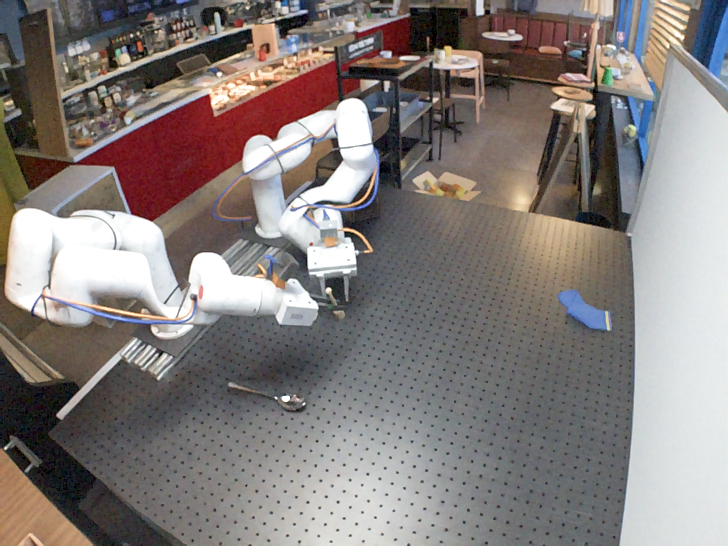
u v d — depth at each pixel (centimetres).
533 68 586.7
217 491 77.8
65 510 88.4
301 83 459.4
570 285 118.0
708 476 42.0
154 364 101.0
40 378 160.6
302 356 105.1
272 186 132.1
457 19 743.7
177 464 82.5
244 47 672.9
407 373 99.0
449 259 131.4
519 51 586.6
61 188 214.8
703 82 67.7
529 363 98.0
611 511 67.3
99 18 484.9
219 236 320.4
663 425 63.1
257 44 414.3
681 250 76.8
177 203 346.2
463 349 103.7
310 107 486.7
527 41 602.4
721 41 120.3
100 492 162.3
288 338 110.1
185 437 87.9
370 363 102.1
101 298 235.5
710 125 67.1
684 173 81.9
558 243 134.1
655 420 67.9
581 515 67.9
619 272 120.6
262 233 141.2
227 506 75.2
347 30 540.2
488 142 426.6
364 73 303.3
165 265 99.3
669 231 88.2
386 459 82.2
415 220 149.7
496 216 148.7
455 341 105.5
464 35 568.7
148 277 73.3
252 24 670.9
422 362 101.2
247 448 85.6
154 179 318.3
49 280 73.8
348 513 73.7
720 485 38.8
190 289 82.6
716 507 38.1
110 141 272.5
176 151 331.3
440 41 783.8
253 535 70.6
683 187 81.6
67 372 219.3
